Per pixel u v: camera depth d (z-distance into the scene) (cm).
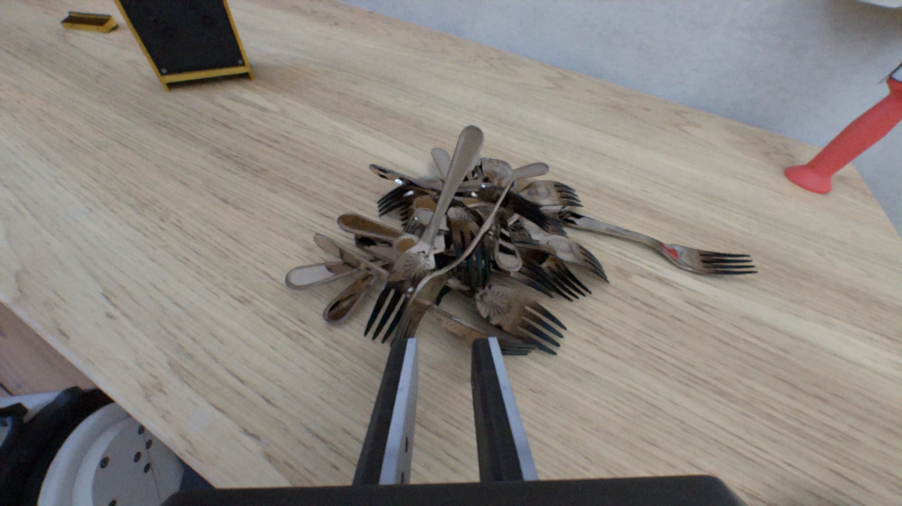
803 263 28.3
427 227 20.2
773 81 43.8
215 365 17.7
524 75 49.4
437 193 25.7
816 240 30.7
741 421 18.7
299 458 15.4
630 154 37.3
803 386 20.6
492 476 6.6
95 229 22.6
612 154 36.9
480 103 41.7
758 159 40.0
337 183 28.5
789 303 25.1
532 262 22.5
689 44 45.5
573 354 20.4
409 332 17.2
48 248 21.2
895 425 19.5
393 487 5.1
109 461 27.1
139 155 28.2
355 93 39.8
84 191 24.8
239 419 16.1
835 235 31.5
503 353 19.6
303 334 19.3
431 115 38.2
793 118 45.3
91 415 27.6
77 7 48.5
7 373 79.5
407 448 8.1
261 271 21.9
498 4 53.4
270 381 17.4
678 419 18.4
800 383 20.7
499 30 55.9
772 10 39.7
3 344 83.7
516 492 5.1
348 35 52.5
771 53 42.2
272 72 41.1
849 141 33.0
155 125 31.2
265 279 21.5
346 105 37.6
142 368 17.2
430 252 19.6
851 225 32.9
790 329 23.5
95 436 26.9
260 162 29.3
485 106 41.3
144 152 28.5
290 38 49.1
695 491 5.1
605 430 17.7
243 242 23.3
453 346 19.9
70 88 33.9
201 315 19.4
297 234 24.3
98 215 23.4
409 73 45.4
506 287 20.3
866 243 31.2
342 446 15.9
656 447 17.4
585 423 17.8
